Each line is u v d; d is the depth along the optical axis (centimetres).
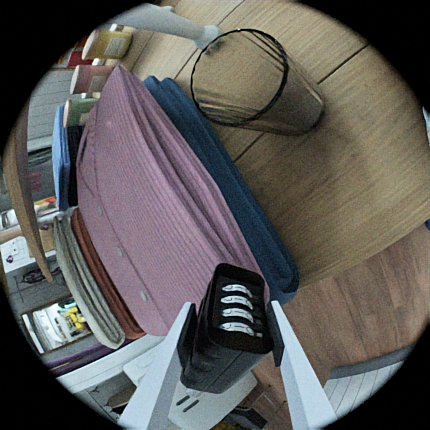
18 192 17.2
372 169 14.1
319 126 16.1
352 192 15.8
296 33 13.5
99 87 36.8
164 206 15.1
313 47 13.3
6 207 176.4
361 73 11.5
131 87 16.8
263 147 20.3
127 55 32.0
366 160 14.2
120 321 35.7
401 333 68.0
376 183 14.1
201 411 107.7
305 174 18.3
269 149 20.0
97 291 33.7
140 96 17.8
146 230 17.5
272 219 21.8
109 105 17.4
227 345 6.2
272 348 6.6
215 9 17.2
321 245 18.9
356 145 14.5
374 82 11.1
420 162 10.6
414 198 11.8
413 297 63.8
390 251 72.1
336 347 98.4
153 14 11.5
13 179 14.9
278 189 20.5
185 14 20.2
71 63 97.2
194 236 14.3
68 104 35.8
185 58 23.0
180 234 14.9
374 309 80.4
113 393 172.7
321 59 13.4
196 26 16.1
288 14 12.7
